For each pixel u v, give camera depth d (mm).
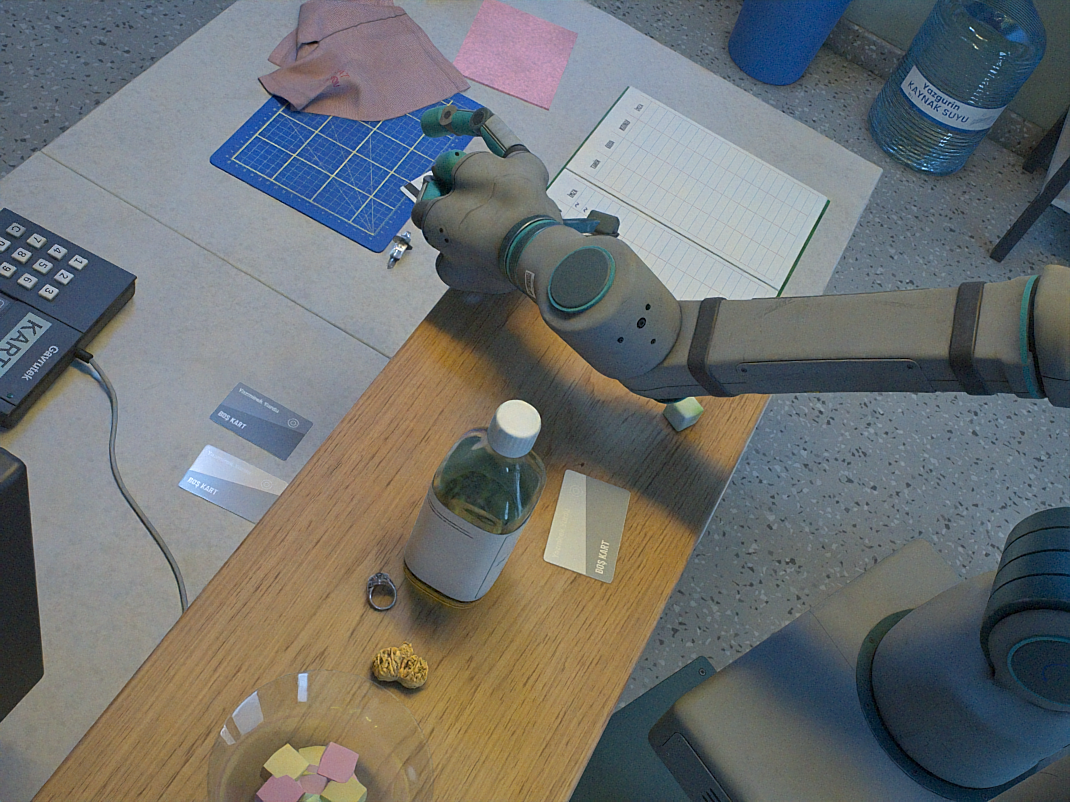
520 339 1036
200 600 828
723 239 1537
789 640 1052
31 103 2364
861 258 2780
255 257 1331
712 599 2152
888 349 808
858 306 835
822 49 3212
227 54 1497
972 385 797
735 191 1595
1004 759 964
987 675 941
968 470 2498
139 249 1294
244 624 827
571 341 872
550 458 975
